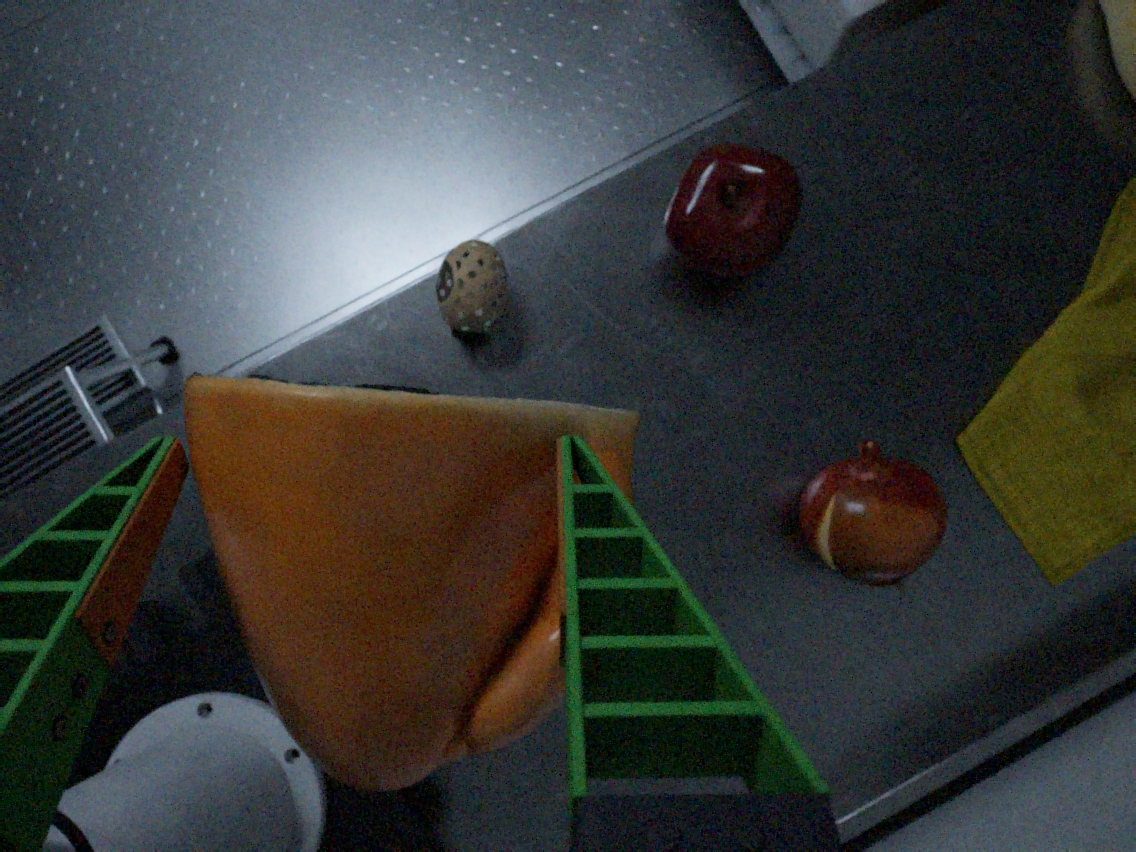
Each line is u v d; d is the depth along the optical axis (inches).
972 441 19.75
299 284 54.89
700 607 5.69
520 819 19.08
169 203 55.60
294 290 54.85
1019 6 21.20
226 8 57.14
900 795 17.37
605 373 20.22
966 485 19.84
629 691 5.80
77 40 56.98
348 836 17.69
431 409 6.63
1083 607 19.50
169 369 54.33
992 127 20.84
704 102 56.07
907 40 21.12
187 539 19.86
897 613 19.52
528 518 7.35
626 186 20.74
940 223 20.57
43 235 55.43
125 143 56.11
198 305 54.77
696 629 5.71
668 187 20.73
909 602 19.55
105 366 42.71
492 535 7.07
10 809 4.90
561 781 19.16
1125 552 19.63
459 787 19.17
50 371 46.28
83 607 5.67
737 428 20.04
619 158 55.68
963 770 17.41
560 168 55.64
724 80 56.24
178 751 15.58
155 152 56.01
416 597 6.76
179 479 7.18
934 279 20.41
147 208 55.58
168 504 6.97
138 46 56.89
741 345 20.27
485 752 7.62
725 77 56.26
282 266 55.04
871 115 20.90
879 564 17.13
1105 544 19.60
